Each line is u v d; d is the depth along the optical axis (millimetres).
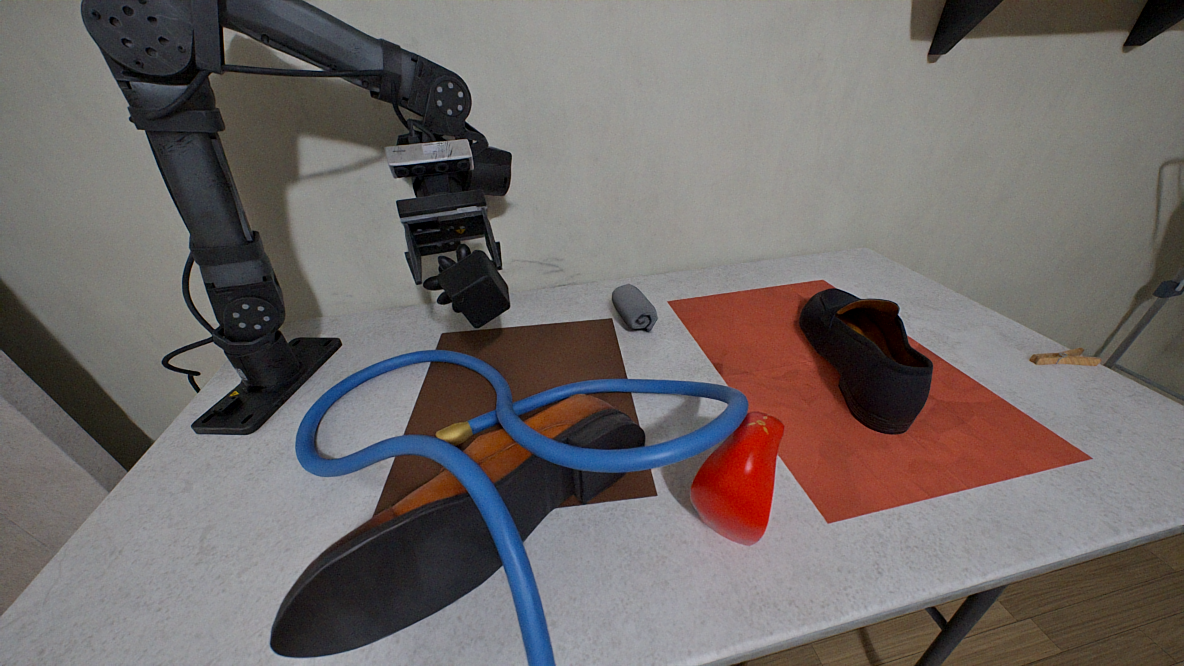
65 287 616
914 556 343
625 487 405
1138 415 462
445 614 318
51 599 337
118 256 609
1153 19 727
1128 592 1016
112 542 376
